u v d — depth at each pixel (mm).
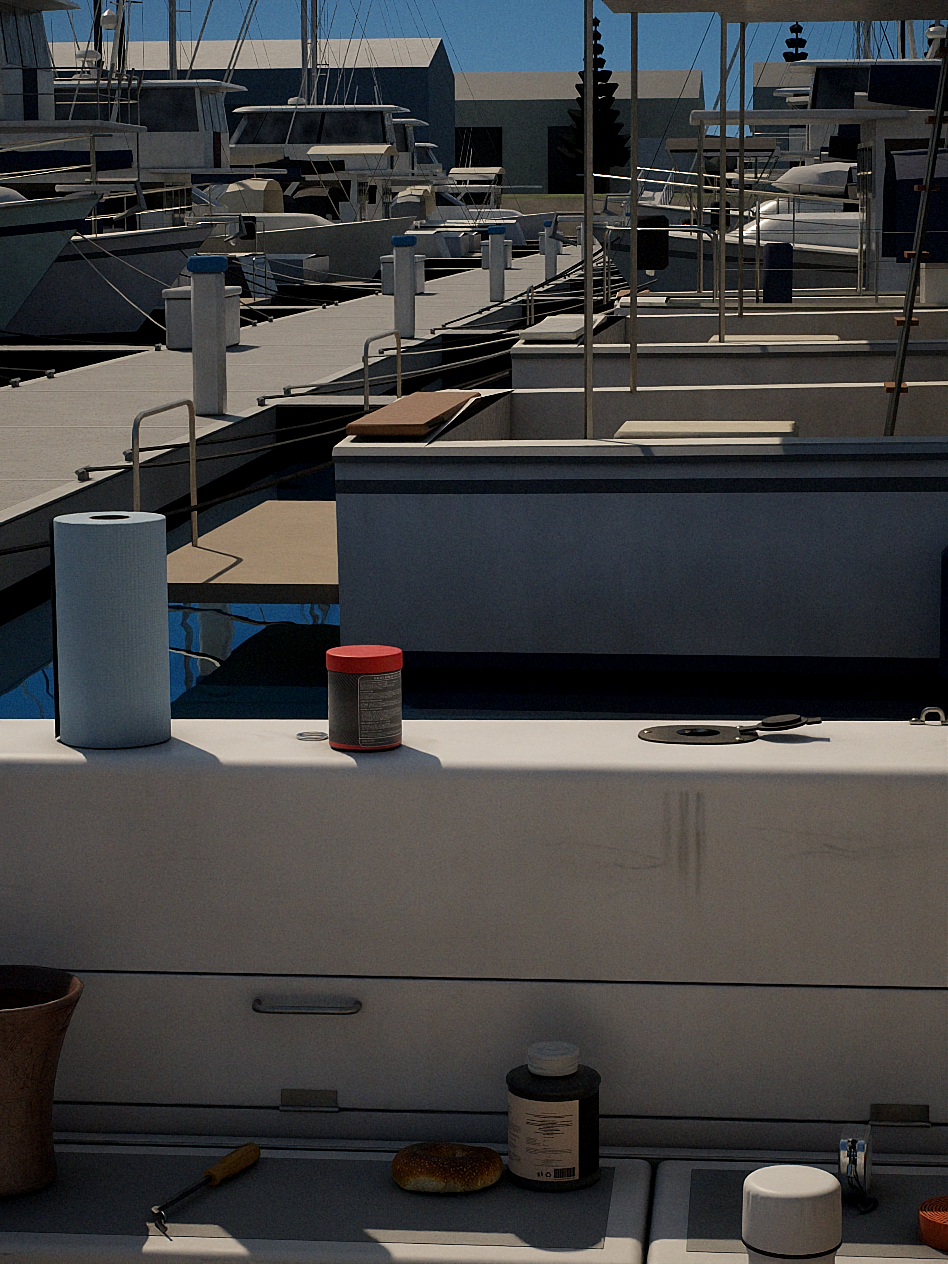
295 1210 2592
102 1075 2814
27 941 2802
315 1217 2574
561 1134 2628
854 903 2715
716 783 2711
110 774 2768
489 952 2758
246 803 2759
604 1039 2759
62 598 2805
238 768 2757
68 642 2805
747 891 2723
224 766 2759
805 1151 2749
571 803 2727
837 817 2704
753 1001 2738
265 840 2762
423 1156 2642
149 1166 2713
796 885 2718
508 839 2739
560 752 2776
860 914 2716
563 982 2756
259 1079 2799
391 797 2744
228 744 2828
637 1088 2763
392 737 2790
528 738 2849
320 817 2753
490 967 2760
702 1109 2760
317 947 2774
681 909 2732
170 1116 2815
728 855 2720
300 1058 2792
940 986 2719
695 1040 2750
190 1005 2794
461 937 2758
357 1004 2766
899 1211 2580
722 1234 2525
